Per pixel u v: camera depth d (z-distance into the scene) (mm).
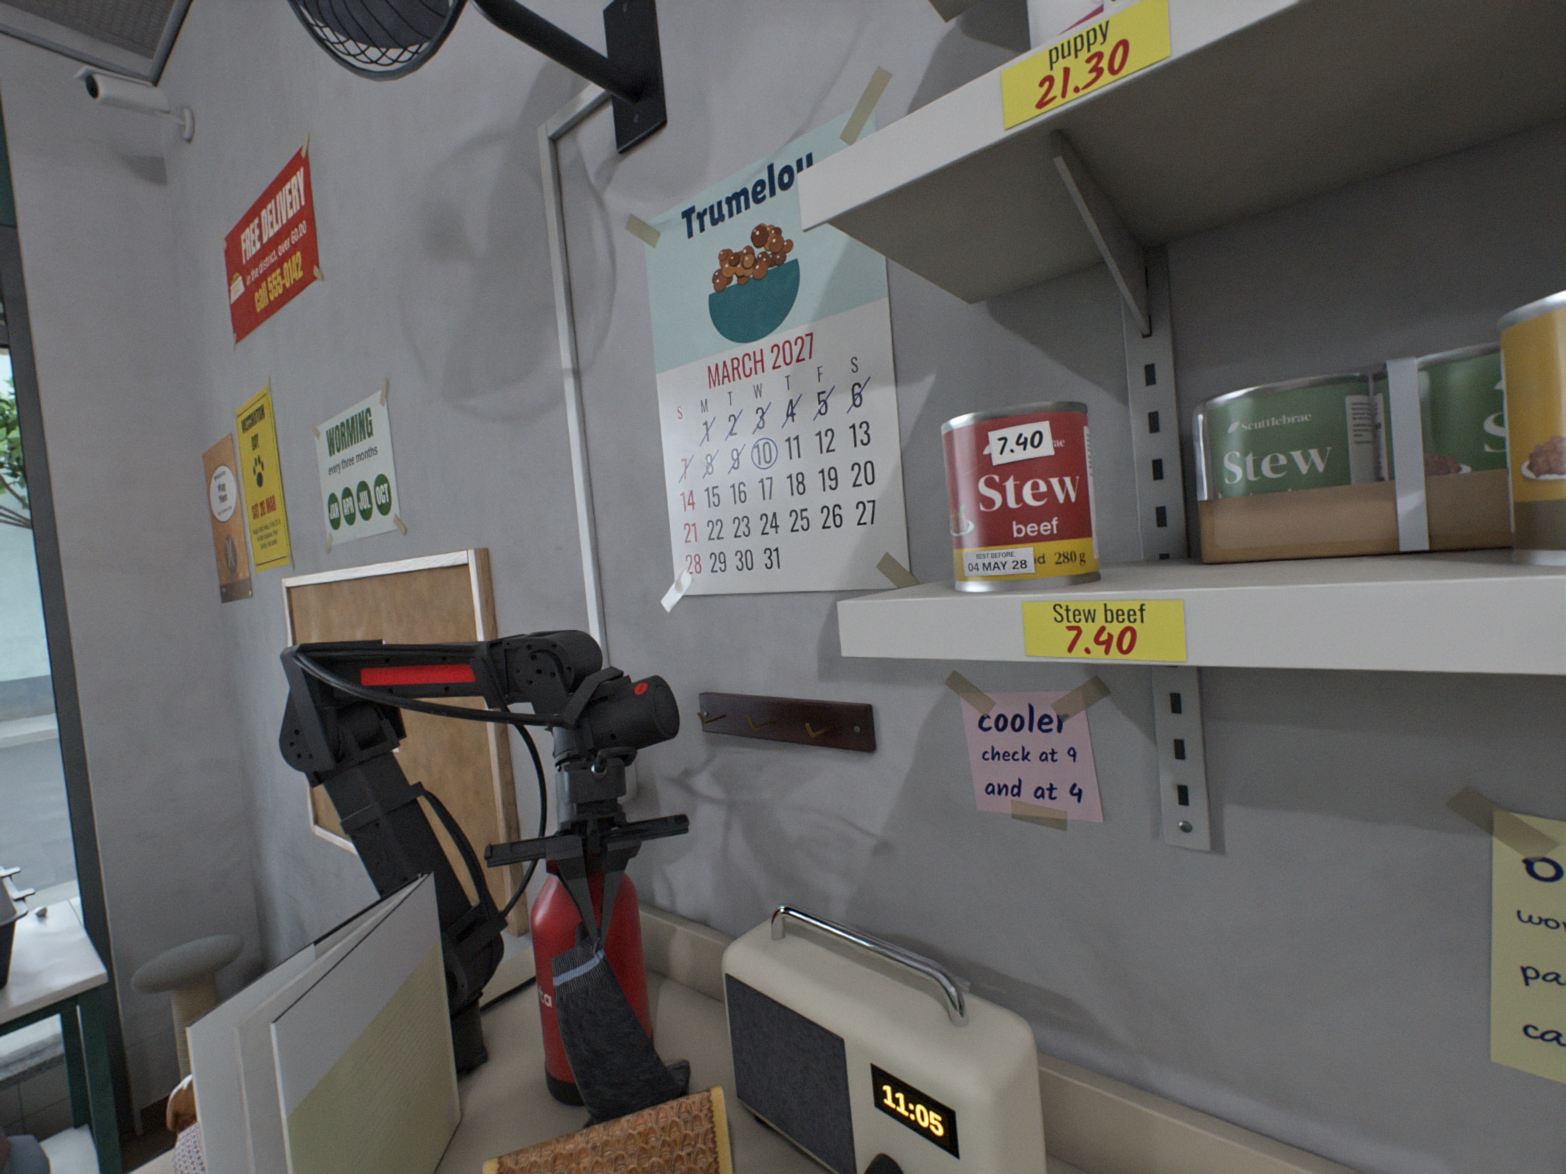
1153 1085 503
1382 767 407
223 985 1949
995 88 286
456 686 638
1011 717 544
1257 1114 463
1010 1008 567
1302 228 409
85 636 1771
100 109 1850
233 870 1981
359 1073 479
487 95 926
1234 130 317
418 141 1052
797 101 622
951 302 548
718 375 705
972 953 585
